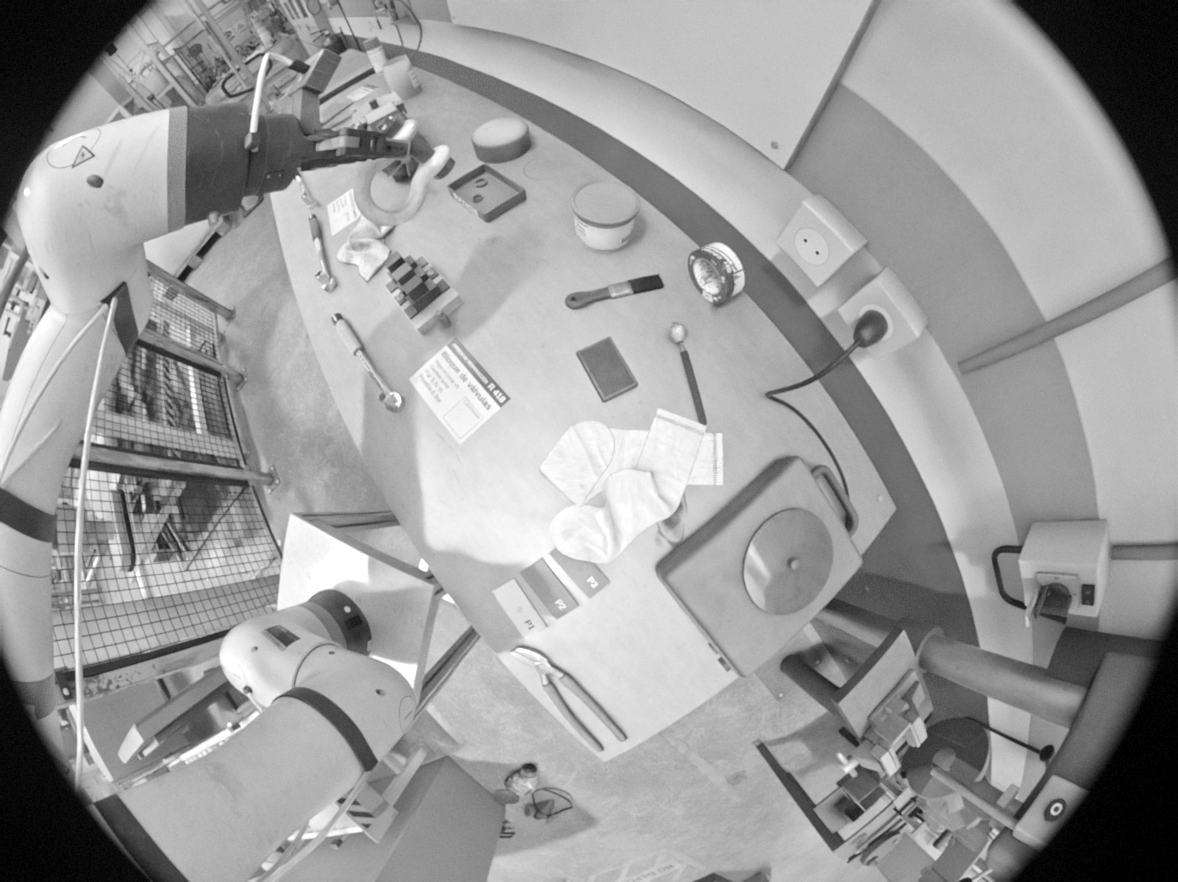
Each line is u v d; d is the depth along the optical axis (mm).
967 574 349
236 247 1714
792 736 1171
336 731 196
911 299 269
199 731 1064
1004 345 176
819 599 398
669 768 1171
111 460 469
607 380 513
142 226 78
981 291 183
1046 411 153
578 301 533
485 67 549
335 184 629
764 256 455
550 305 548
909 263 251
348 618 462
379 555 541
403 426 520
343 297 564
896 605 603
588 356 519
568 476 496
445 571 485
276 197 643
